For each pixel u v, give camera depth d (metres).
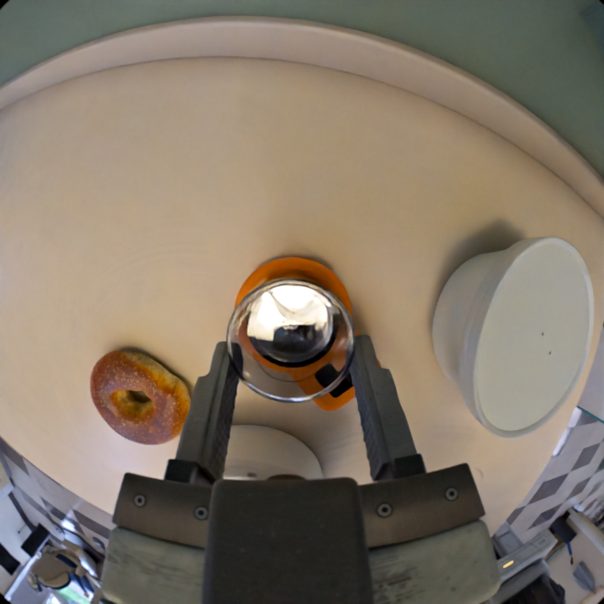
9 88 0.116
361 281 0.210
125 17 0.102
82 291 0.204
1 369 0.213
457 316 0.173
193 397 0.106
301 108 0.188
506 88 0.132
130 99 0.179
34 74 0.119
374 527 0.052
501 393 0.145
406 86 0.178
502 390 0.145
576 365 0.148
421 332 0.217
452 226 0.205
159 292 0.206
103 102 0.176
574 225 0.206
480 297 0.143
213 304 0.209
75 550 1.231
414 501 0.057
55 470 0.237
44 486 1.302
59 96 0.167
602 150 0.115
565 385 0.150
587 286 0.138
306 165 0.196
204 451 0.085
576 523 1.308
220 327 0.212
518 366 0.143
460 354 0.153
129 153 0.188
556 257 0.134
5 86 0.108
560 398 0.151
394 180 0.199
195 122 0.187
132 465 0.231
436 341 0.207
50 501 1.336
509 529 0.427
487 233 0.206
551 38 0.056
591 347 0.231
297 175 0.197
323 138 0.193
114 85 0.174
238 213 0.200
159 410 0.196
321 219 0.202
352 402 0.224
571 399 0.240
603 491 1.762
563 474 1.431
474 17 0.079
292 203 0.200
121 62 0.161
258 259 0.205
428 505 0.055
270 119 0.189
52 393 0.218
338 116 0.190
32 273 0.198
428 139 0.194
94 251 0.199
